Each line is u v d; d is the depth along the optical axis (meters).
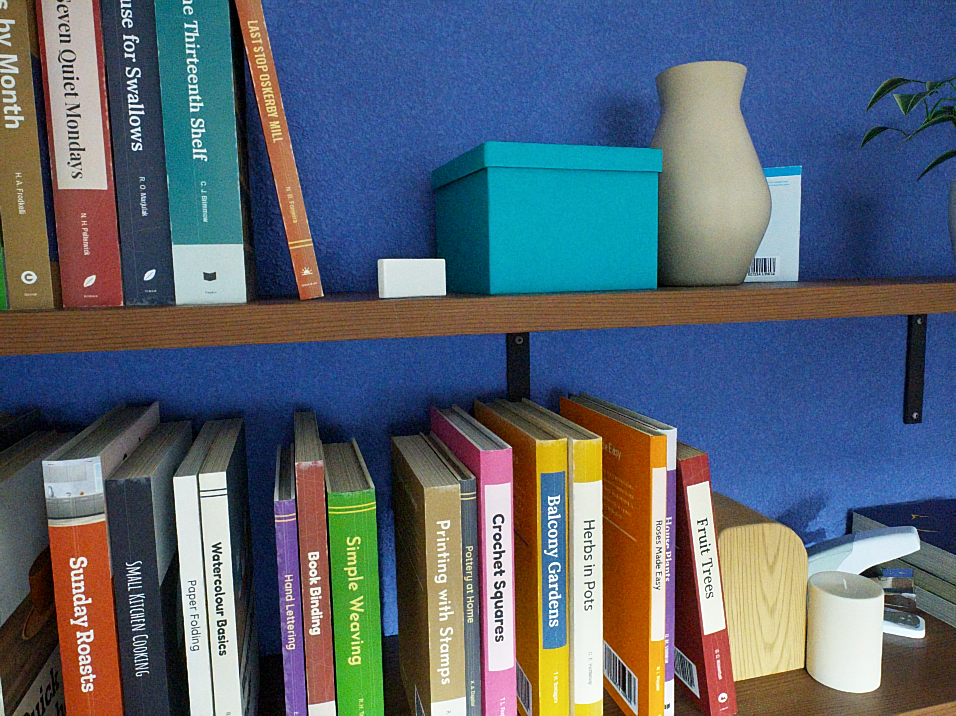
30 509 0.441
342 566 0.440
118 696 0.413
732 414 0.744
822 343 0.765
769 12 0.705
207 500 0.413
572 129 0.663
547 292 0.477
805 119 0.729
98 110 0.393
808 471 0.778
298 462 0.433
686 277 0.547
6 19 0.369
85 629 0.401
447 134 0.632
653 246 0.500
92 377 0.576
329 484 0.451
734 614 0.572
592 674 0.493
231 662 0.427
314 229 0.610
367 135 0.614
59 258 0.398
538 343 0.677
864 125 0.749
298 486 0.433
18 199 0.379
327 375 0.627
